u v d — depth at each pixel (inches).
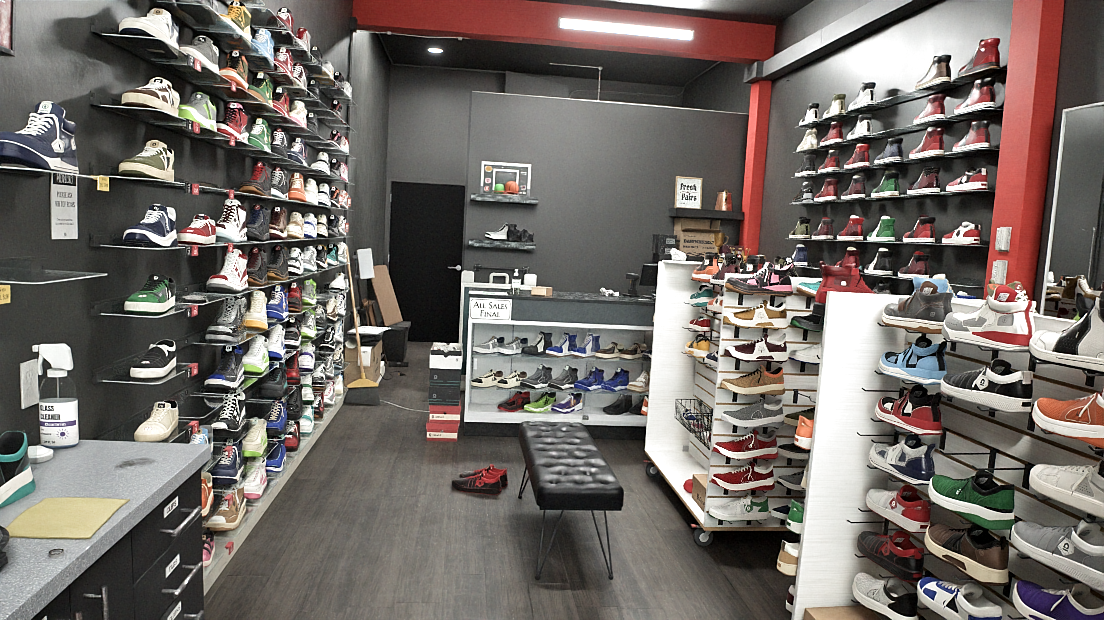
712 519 137.27
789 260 142.32
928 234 158.50
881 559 89.12
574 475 126.88
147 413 96.52
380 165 337.51
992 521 70.95
